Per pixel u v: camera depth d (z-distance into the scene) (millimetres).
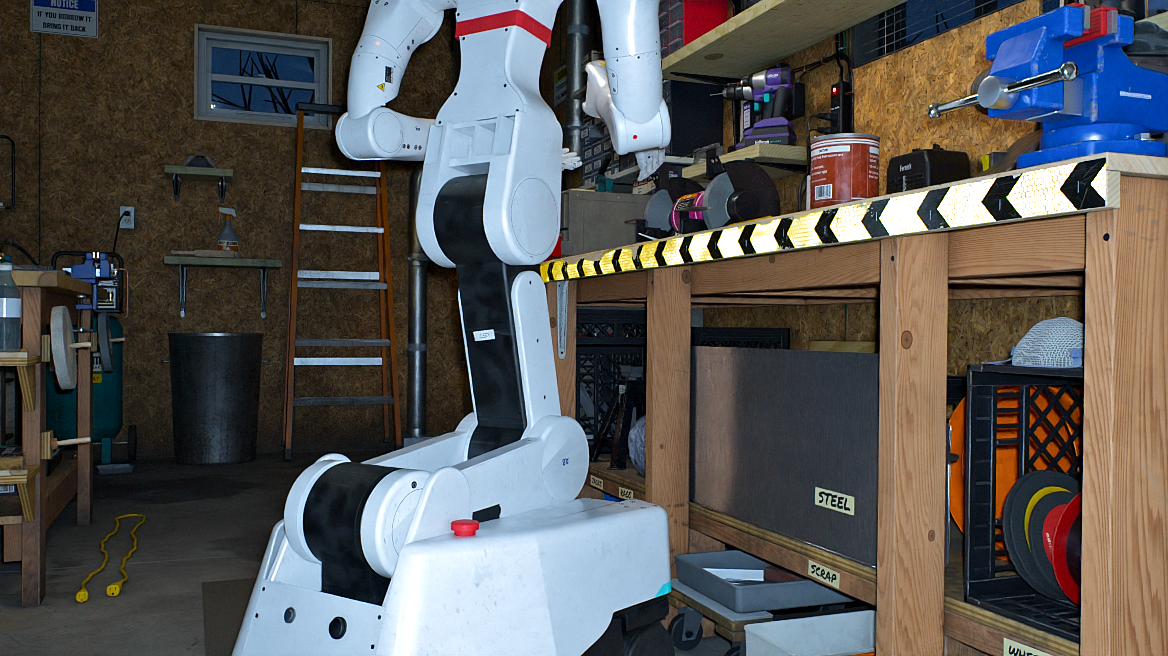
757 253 1641
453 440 1689
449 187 1627
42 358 2354
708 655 2033
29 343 2330
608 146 3960
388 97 1729
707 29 3355
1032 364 1299
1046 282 1599
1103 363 1038
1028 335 1329
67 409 4503
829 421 1659
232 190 5175
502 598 1362
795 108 2920
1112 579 1031
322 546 1395
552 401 1704
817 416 1692
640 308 3369
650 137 1641
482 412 1706
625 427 2661
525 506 1588
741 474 1933
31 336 2331
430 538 1360
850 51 2730
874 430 1546
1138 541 1044
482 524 1461
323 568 1432
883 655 1375
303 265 5308
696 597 1953
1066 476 1395
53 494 2796
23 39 4822
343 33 5368
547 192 1628
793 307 2991
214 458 4752
